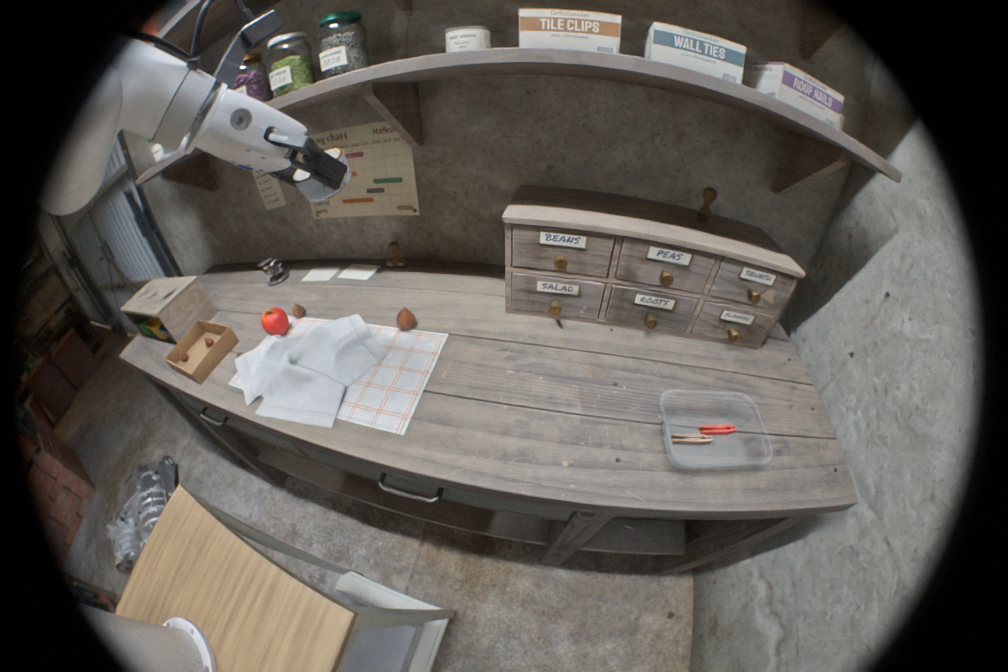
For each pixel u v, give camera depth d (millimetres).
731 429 420
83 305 2251
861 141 295
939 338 189
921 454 204
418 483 532
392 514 1117
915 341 245
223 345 574
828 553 359
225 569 261
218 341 558
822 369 516
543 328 616
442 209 727
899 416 272
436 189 691
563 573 954
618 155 552
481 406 490
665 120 470
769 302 477
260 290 781
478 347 583
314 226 817
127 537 647
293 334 626
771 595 476
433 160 637
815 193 443
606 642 762
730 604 616
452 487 423
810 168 342
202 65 410
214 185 709
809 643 285
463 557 1007
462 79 492
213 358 550
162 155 468
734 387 497
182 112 123
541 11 276
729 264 454
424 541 1046
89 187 82
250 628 216
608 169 580
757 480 367
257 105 171
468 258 819
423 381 526
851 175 359
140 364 574
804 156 350
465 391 512
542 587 923
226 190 743
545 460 423
